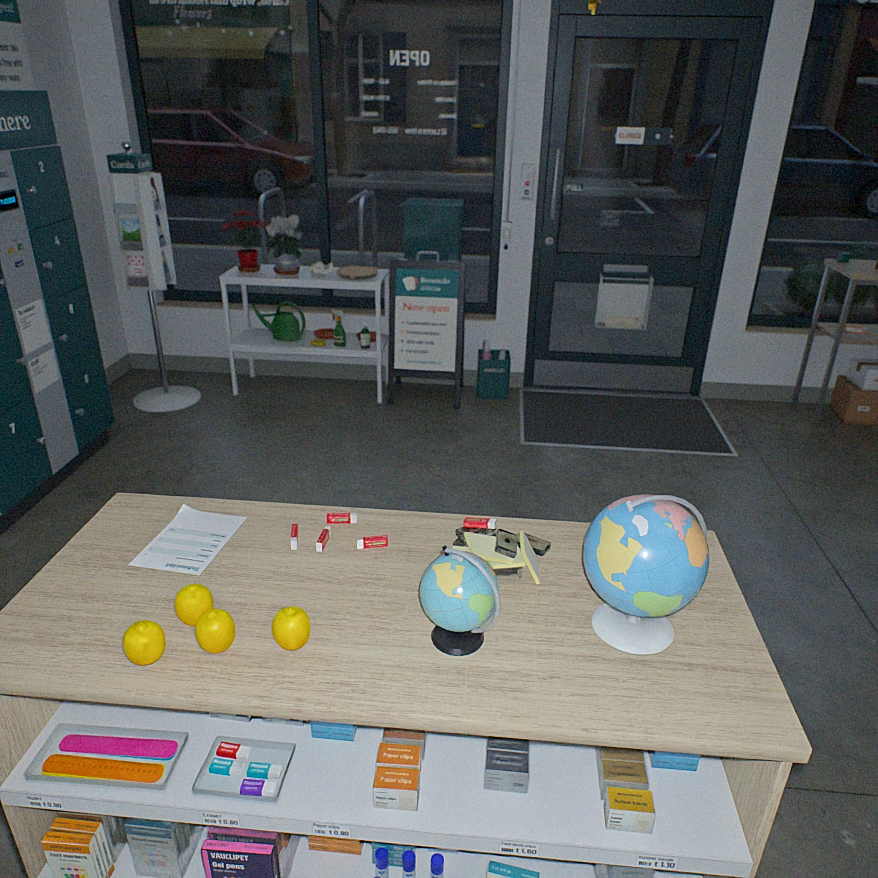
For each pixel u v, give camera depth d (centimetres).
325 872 138.6
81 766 127.1
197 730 136.1
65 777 126.4
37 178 316.8
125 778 125.1
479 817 121.0
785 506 349.2
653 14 382.1
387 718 107.8
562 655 119.0
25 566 294.7
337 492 353.0
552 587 135.2
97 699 111.6
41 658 116.1
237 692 110.4
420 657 117.9
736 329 451.1
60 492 348.0
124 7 413.1
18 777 126.2
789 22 378.1
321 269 435.9
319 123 430.7
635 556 109.7
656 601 110.7
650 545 109.4
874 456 399.6
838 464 390.1
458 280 427.5
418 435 412.5
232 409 440.3
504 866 125.3
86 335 361.4
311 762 130.1
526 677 114.4
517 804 123.3
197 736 134.8
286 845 134.5
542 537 150.2
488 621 126.2
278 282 424.8
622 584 111.2
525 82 401.5
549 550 146.0
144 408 435.8
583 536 150.8
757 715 108.3
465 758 131.6
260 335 462.0
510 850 118.5
